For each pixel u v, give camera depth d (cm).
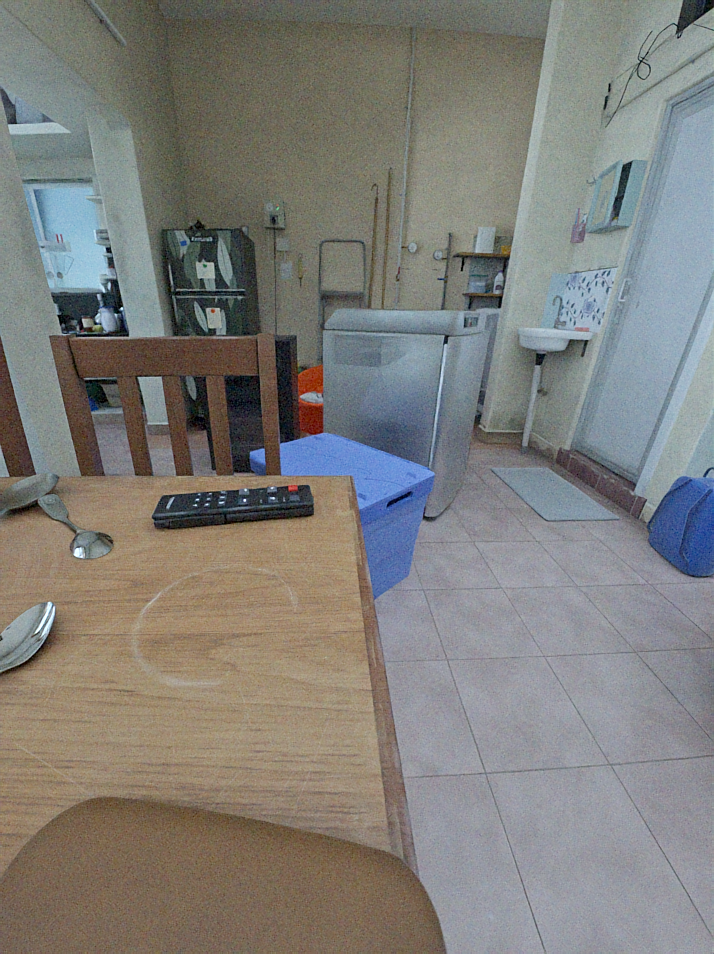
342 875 12.2
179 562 33.1
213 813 14.2
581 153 209.1
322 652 24.7
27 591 29.2
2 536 36.2
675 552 149.2
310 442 152.2
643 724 91.7
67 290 331.6
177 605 28.3
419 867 67.1
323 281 330.3
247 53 257.0
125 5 193.8
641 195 181.9
